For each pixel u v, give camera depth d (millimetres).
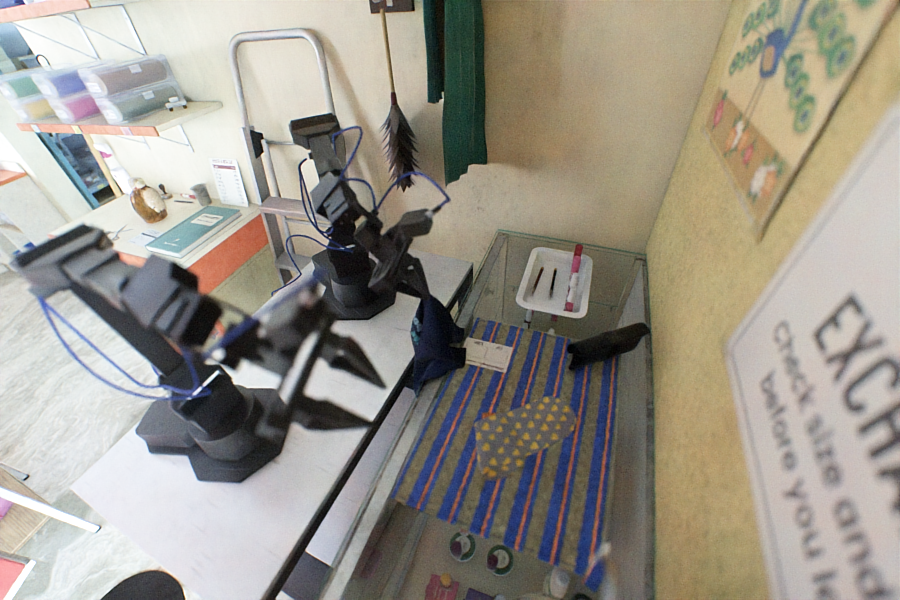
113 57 1229
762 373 341
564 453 609
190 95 1234
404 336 866
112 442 1656
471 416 670
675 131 825
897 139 229
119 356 2072
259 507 589
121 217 1500
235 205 1505
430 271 1043
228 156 1377
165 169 1564
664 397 627
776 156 390
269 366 355
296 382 375
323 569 1091
